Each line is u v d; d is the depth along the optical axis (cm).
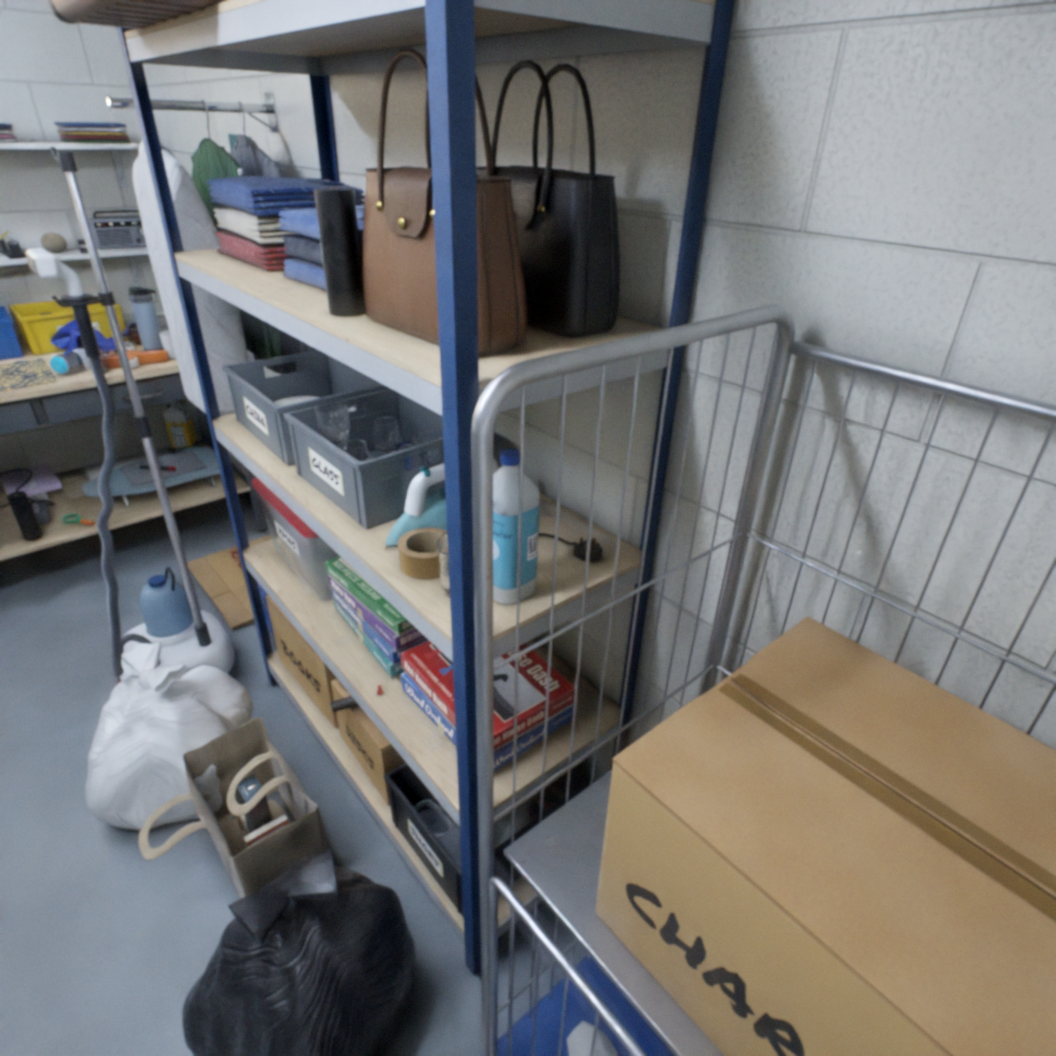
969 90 70.9
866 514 94.3
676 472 119.0
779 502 100.3
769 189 90.5
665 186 102.7
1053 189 68.2
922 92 74.1
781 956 61.8
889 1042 54.8
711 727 76.9
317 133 172.7
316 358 191.0
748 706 79.8
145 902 167.4
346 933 125.9
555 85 112.9
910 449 86.9
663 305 109.9
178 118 257.3
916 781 71.1
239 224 145.9
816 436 96.4
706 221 99.2
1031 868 62.8
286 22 87.4
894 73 75.5
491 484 65.1
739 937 65.8
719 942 68.6
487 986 113.1
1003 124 69.6
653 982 81.2
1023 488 75.3
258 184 140.7
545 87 92.7
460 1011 148.4
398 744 145.3
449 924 164.5
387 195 94.8
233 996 120.5
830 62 80.1
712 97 90.5
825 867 62.6
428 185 88.3
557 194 96.7
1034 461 76.8
